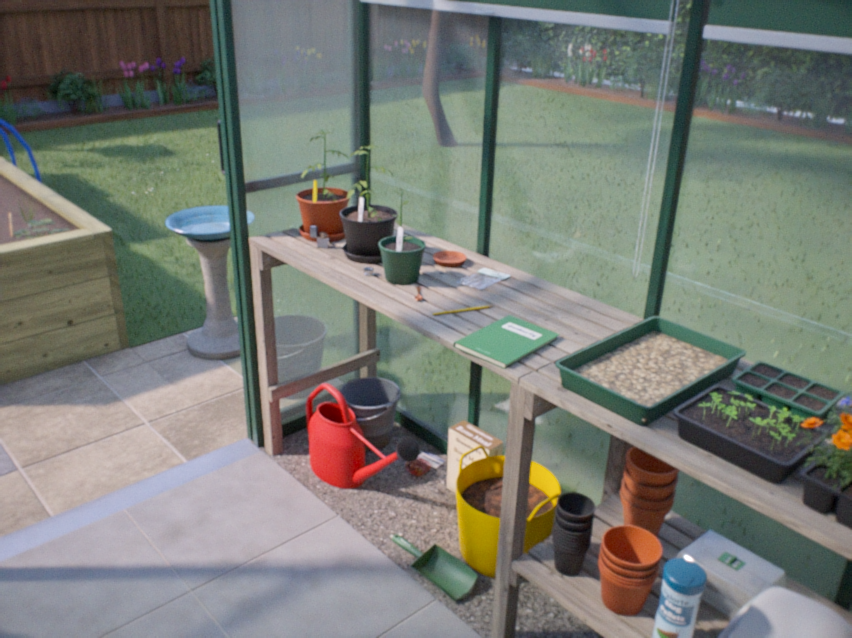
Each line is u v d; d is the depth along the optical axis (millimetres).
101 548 2471
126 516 2610
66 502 2676
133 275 4461
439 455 2959
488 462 2532
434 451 2981
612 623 1838
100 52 8414
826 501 1376
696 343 1913
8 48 7838
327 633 2187
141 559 2431
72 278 3405
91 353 3577
